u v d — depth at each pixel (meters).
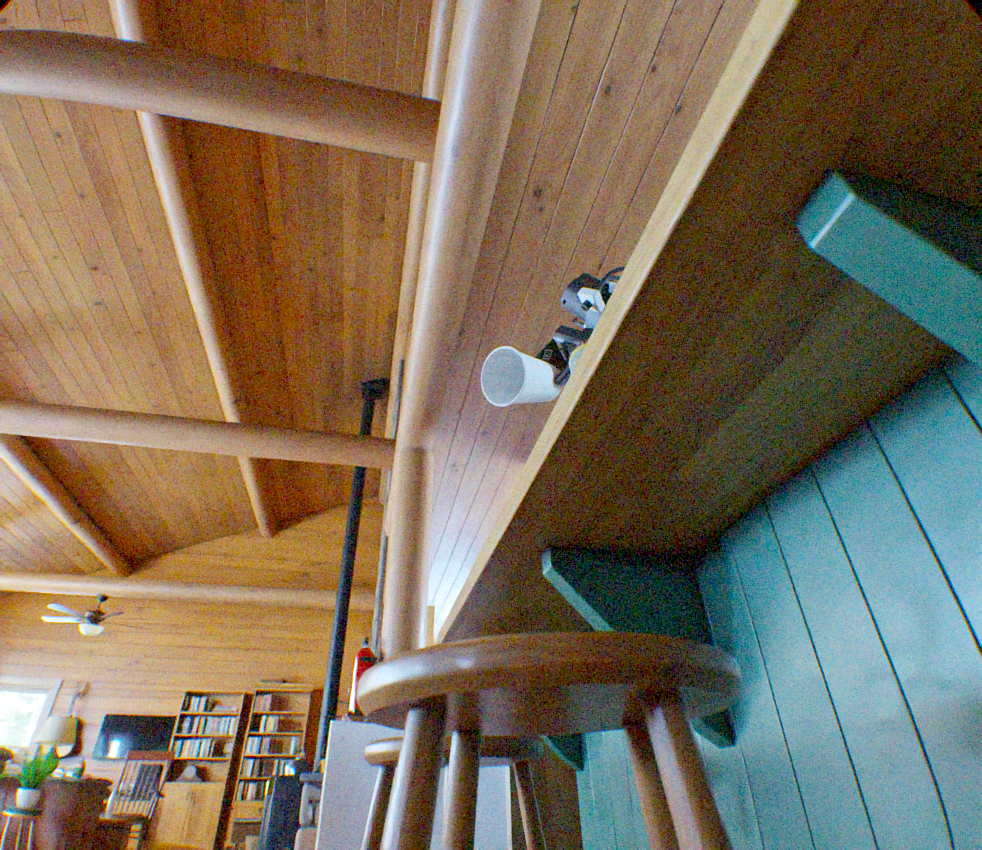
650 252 0.419
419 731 0.378
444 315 2.457
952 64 0.298
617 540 0.854
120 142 3.888
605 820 1.093
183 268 4.707
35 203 3.966
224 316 5.382
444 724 0.389
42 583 6.723
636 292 0.442
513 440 3.387
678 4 1.529
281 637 8.479
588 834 1.163
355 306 6.190
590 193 2.025
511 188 2.003
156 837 6.519
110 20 3.291
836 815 0.569
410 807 0.347
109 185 4.092
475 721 0.476
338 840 1.888
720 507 0.768
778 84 0.310
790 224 0.389
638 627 0.813
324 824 1.882
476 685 0.345
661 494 0.730
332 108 2.156
